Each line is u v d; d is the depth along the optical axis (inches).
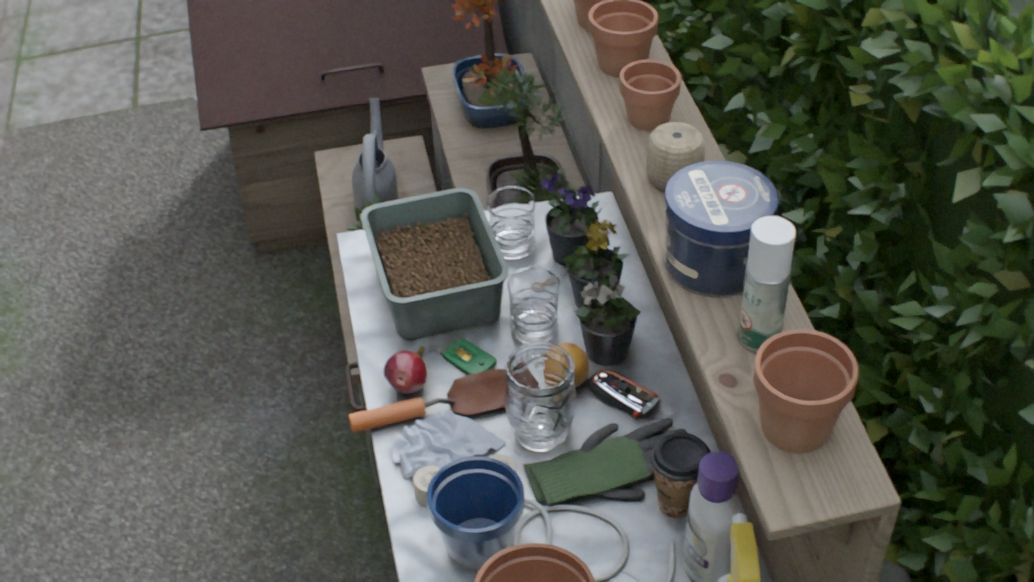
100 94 163.43
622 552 74.47
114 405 124.78
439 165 123.80
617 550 74.58
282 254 140.20
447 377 84.54
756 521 74.04
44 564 110.91
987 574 61.69
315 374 127.50
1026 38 52.02
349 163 124.59
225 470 118.91
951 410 62.41
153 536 113.40
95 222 144.86
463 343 86.27
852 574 59.76
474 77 117.75
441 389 83.80
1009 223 56.44
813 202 76.33
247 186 133.70
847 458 56.74
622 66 77.15
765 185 63.72
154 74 166.14
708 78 93.98
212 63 126.41
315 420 123.23
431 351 86.22
